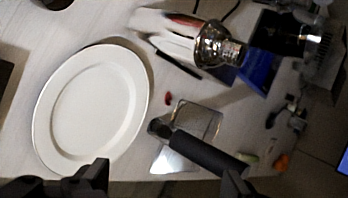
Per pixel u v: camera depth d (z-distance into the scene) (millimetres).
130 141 703
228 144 1237
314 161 2275
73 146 588
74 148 592
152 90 731
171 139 723
